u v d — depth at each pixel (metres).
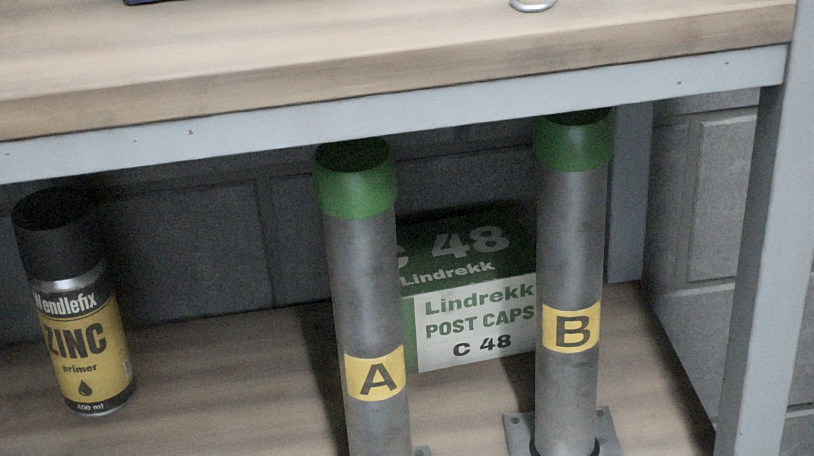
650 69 0.708
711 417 1.398
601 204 0.863
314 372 1.123
